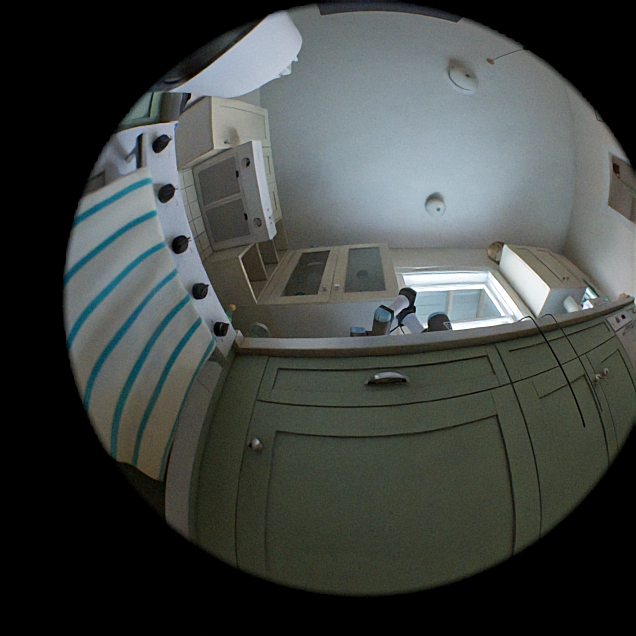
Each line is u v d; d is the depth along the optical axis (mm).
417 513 220
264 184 970
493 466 265
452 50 766
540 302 1238
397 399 434
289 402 436
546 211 1923
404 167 1835
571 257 2062
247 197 938
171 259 227
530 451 253
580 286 1098
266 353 547
